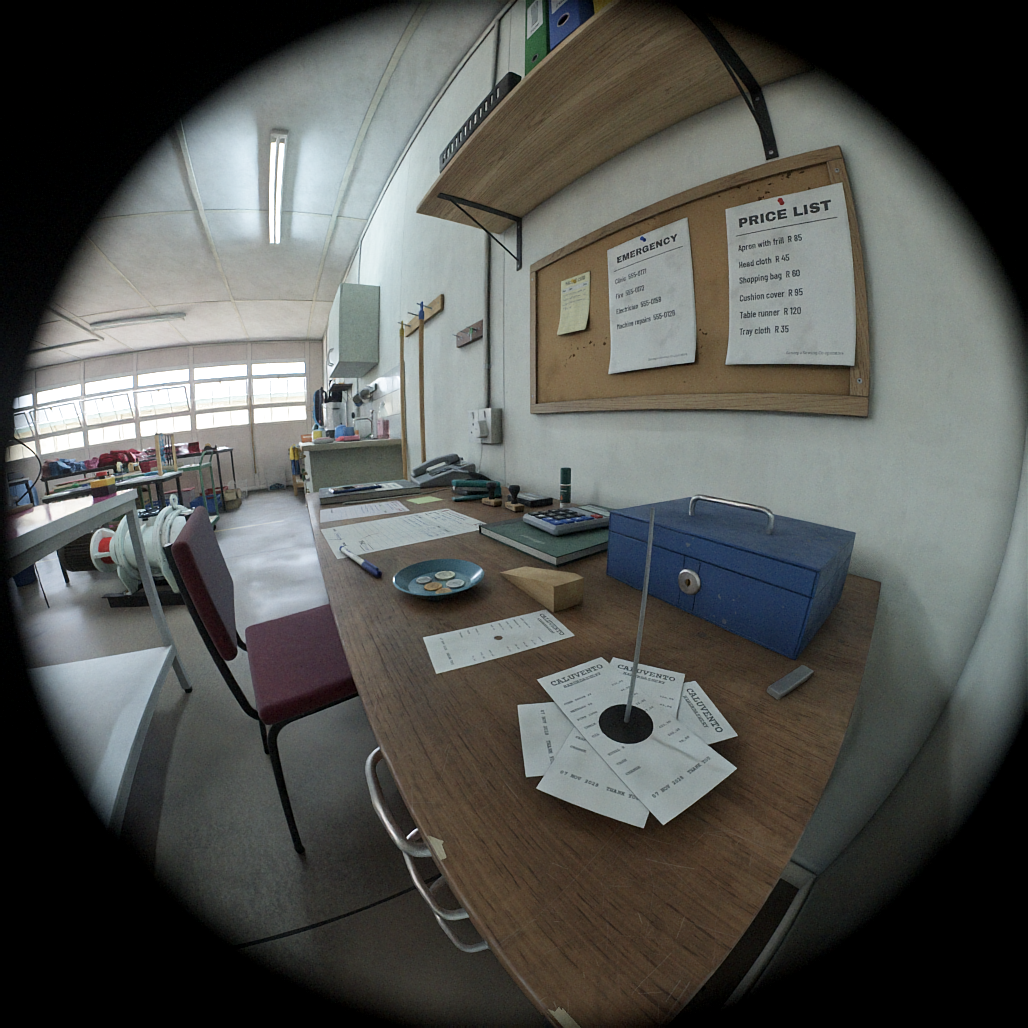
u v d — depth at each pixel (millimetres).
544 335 899
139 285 2238
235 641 499
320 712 1048
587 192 696
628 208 622
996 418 231
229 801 624
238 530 3248
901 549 363
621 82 378
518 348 1021
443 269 1373
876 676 392
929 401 305
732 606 306
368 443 1880
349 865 555
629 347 692
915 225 245
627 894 104
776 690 216
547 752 178
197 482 5302
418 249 1594
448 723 212
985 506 258
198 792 610
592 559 513
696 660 273
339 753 890
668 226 551
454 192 753
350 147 1539
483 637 316
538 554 516
